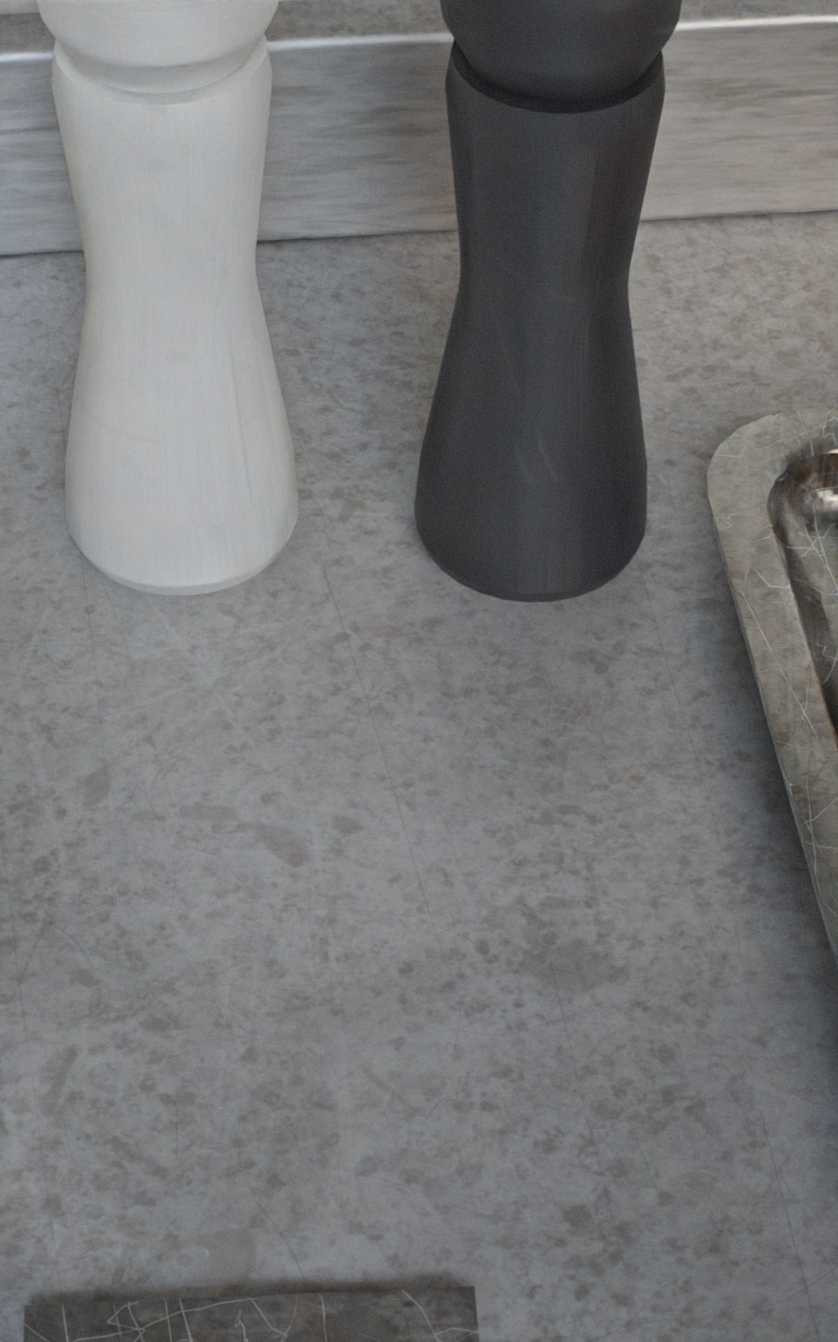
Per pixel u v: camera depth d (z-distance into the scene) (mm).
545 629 671
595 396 647
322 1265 548
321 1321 529
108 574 678
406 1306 532
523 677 660
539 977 598
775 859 622
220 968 598
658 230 781
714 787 637
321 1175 562
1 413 722
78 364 659
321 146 754
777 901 614
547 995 595
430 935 605
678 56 748
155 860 619
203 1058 582
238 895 612
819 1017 592
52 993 593
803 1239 554
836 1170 565
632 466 667
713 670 662
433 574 683
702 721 651
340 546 690
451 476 664
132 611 672
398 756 641
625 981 598
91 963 598
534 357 638
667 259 772
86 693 653
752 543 663
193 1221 554
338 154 756
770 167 774
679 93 756
